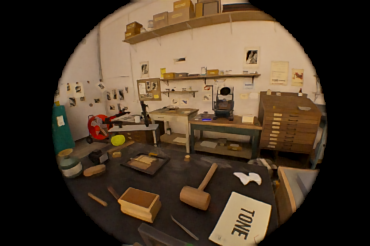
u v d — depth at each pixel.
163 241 0.164
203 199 0.376
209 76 2.109
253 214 0.360
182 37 2.313
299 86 1.798
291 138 1.587
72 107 2.898
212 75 2.085
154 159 0.669
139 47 2.755
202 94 2.514
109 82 3.511
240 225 0.329
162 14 2.031
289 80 1.840
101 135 3.192
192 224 0.346
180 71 2.551
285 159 1.887
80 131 3.172
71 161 0.520
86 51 2.971
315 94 1.703
